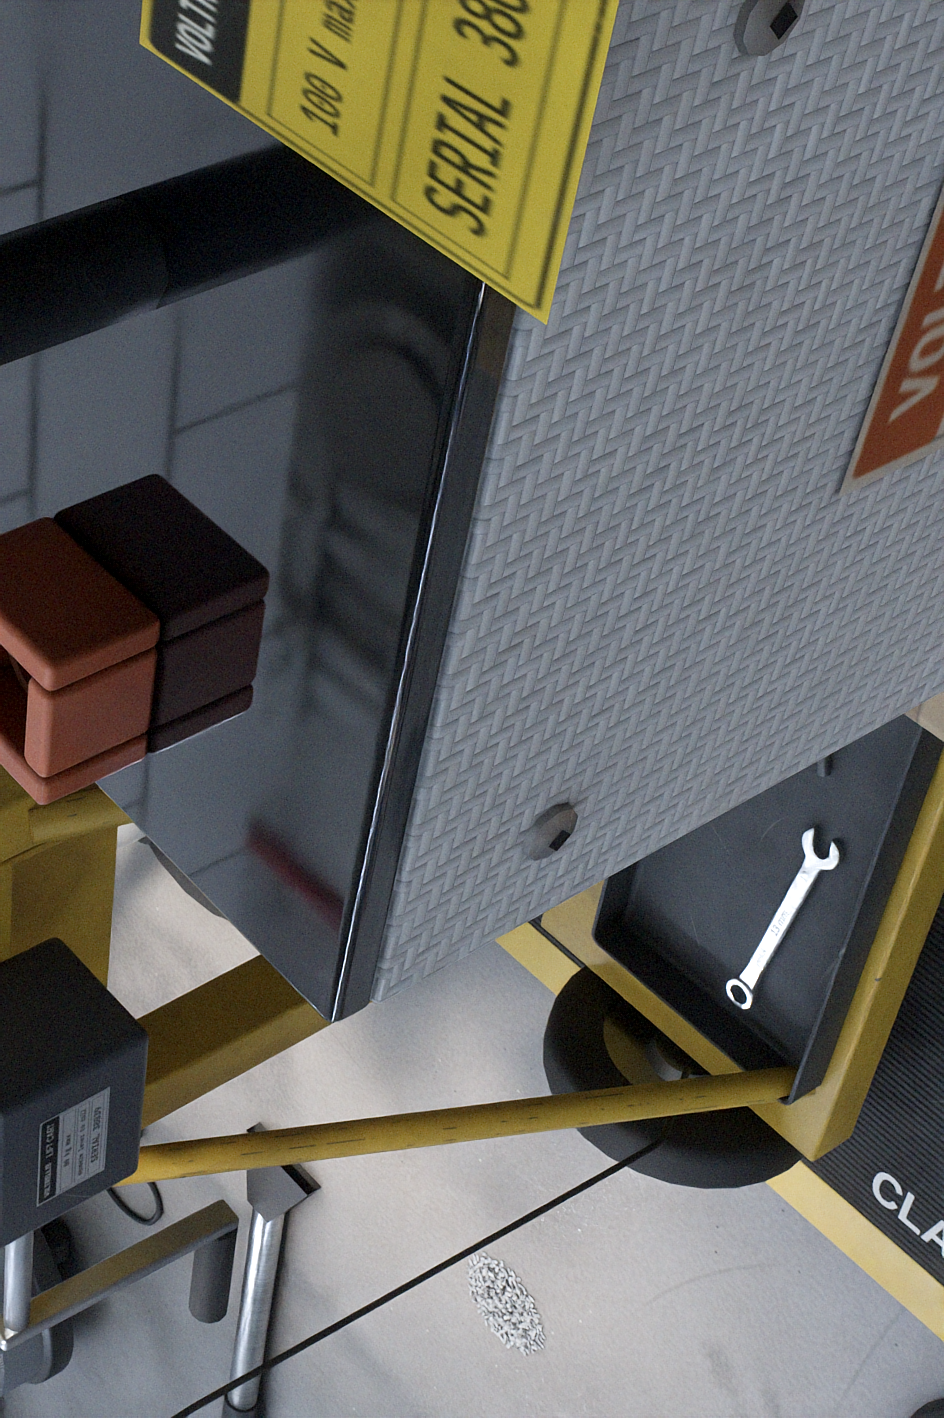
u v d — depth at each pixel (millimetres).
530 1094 2072
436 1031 2163
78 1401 3241
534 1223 2138
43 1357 3038
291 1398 2682
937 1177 1676
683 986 1630
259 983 1538
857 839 1458
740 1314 1930
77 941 1434
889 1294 1768
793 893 1512
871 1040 1541
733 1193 1882
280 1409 2716
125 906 2600
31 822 1240
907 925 1466
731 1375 1969
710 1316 1965
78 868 1393
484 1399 2322
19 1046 1250
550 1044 1698
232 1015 1517
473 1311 2281
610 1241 2048
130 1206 2869
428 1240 2305
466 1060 2138
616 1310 2077
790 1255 1850
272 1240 2529
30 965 1294
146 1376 3011
